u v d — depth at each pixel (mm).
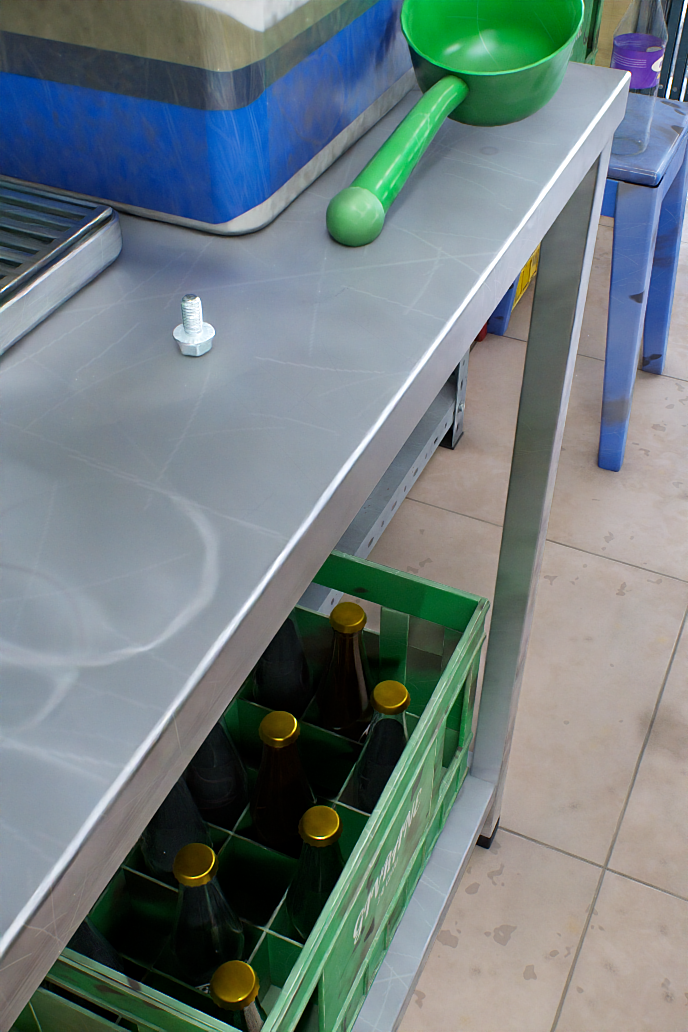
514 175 567
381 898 891
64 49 487
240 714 1075
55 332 459
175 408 422
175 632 339
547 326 764
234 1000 719
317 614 1045
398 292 484
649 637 1406
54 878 280
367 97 582
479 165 575
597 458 1666
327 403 425
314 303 477
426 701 1057
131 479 392
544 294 750
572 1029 1047
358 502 418
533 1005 1064
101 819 294
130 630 340
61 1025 807
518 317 1949
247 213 508
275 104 492
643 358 1815
